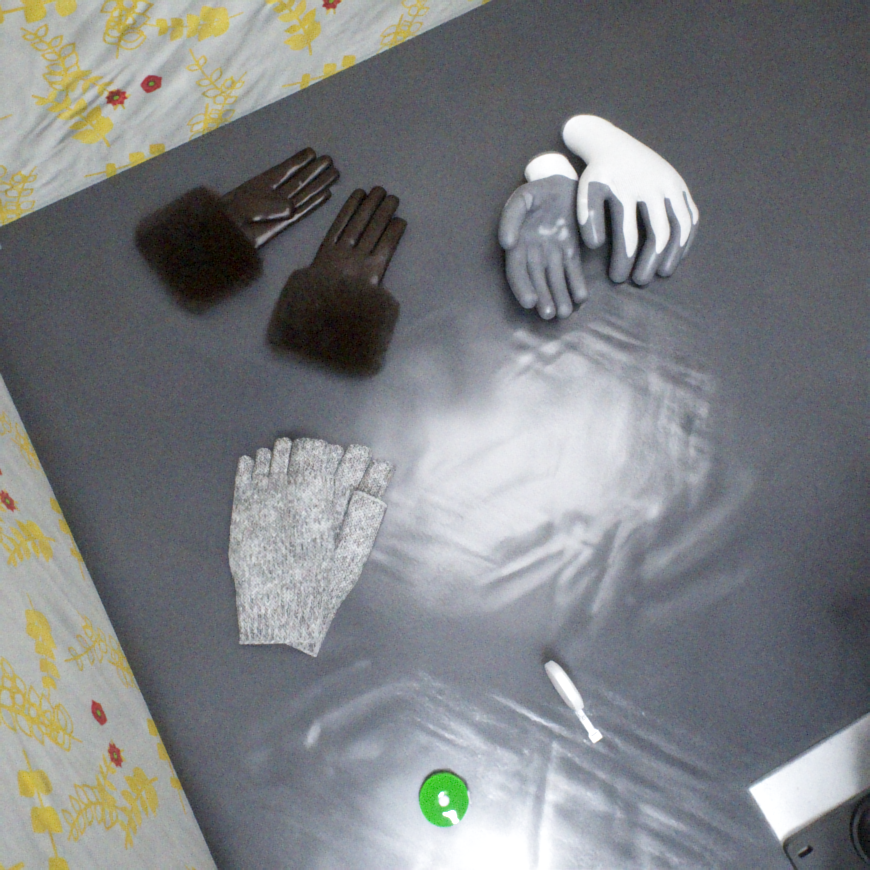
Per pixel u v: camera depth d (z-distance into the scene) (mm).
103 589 857
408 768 816
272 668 838
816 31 1015
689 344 920
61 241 949
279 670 838
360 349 883
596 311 929
